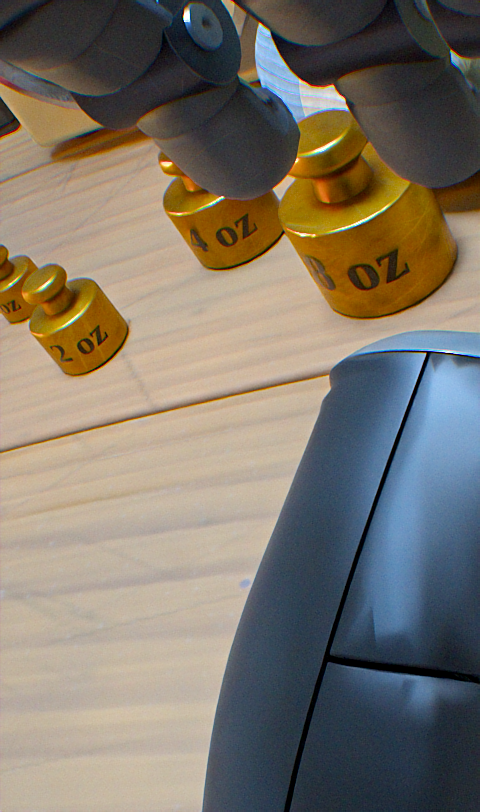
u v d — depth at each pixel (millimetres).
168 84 91
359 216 231
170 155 101
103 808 213
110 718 224
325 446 154
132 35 85
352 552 145
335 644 143
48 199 361
